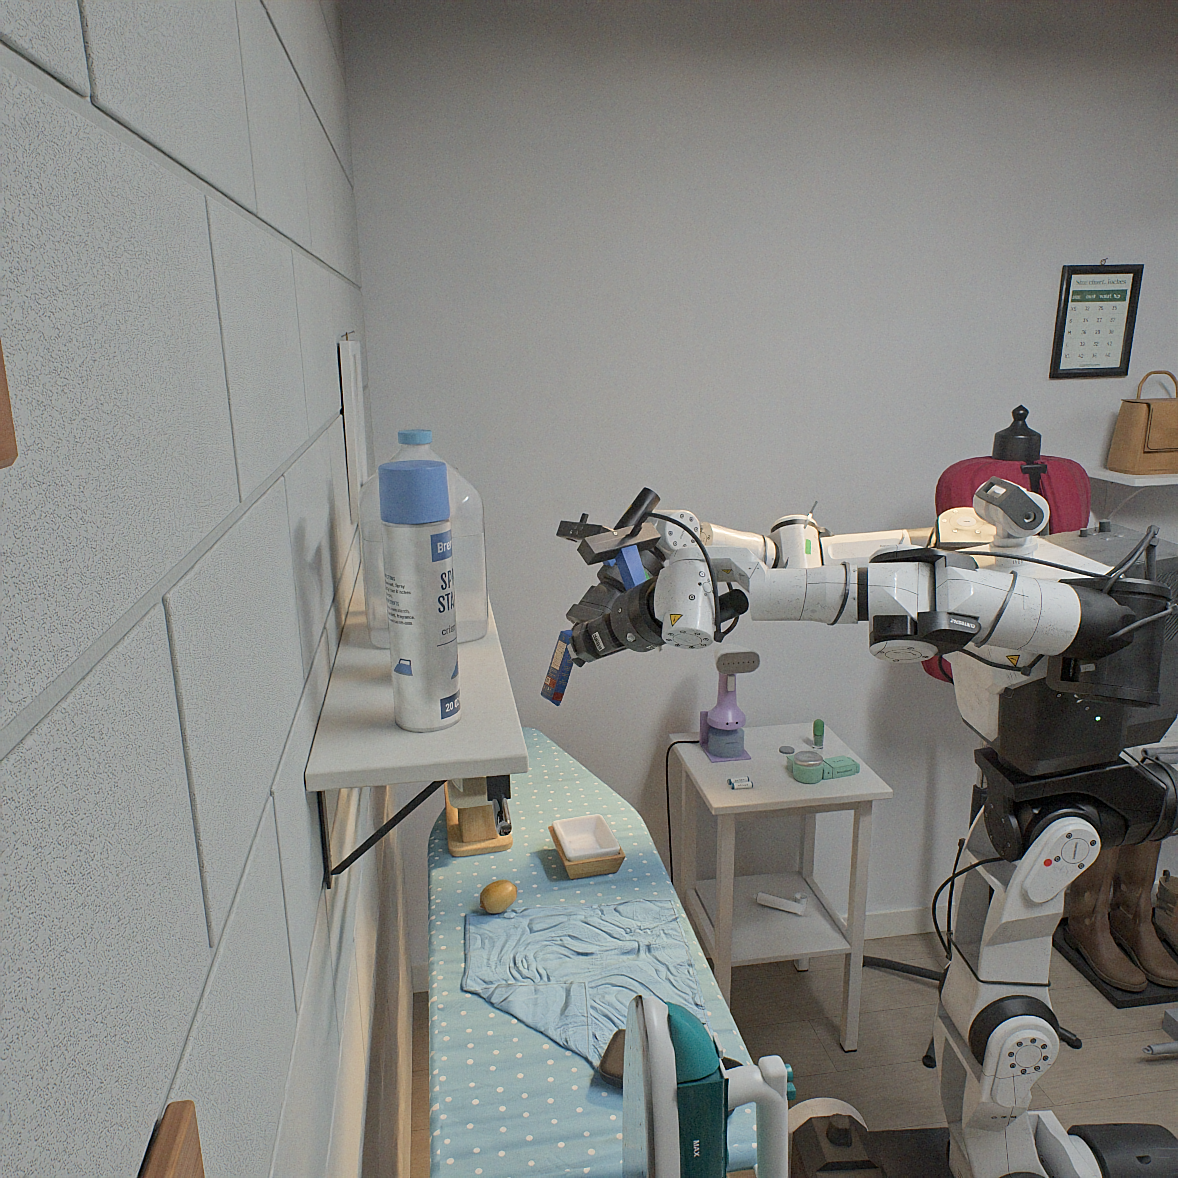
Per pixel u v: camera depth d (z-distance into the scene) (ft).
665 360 7.484
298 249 3.491
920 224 7.526
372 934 4.768
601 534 4.228
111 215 1.331
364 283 6.992
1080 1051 7.762
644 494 4.929
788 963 8.857
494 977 4.194
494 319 7.201
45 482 1.047
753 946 7.532
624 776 8.366
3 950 0.891
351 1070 3.570
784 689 8.394
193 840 1.560
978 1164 5.295
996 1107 5.055
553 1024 3.898
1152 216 7.810
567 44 6.799
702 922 7.848
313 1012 2.728
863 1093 7.364
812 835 8.376
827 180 7.326
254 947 1.983
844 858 8.949
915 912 9.188
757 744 7.884
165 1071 1.352
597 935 4.452
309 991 2.676
